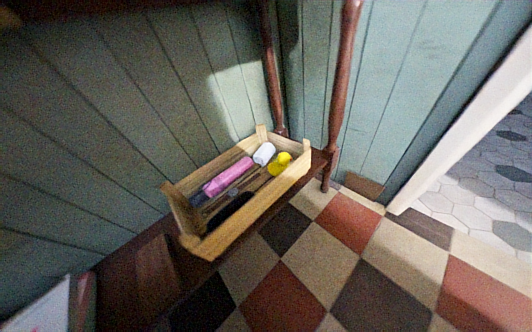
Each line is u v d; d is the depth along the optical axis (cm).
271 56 43.6
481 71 23.3
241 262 51.5
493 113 24.1
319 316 38.0
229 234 32.8
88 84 25.6
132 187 38.3
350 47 28.0
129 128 32.6
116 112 29.9
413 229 48.7
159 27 28.6
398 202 49.3
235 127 52.6
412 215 52.1
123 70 27.9
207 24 33.6
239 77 45.1
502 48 20.8
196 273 31.7
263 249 53.5
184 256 35.0
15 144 22.9
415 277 39.8
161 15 28.0
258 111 56.4
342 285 41.9
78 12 20.0
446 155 32.4
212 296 45.4
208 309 43.1
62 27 21.3
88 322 26.9
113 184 35.0
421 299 36.4
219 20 34.8
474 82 24.5
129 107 31.0
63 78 23.5
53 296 27.8
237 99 48.2
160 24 28.5
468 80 24.9
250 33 41.1
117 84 28.2
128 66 28.1
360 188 59.5
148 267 32.6
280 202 41.6
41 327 24.2
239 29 38.8
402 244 46.3
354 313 37.1
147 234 41.3
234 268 50.4
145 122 34.2
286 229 57.4
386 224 51.7
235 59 41.8
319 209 61.0
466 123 27.2
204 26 33.4
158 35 29.0
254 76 48.4
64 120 25.5
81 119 26.9
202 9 31.7
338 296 40.3
